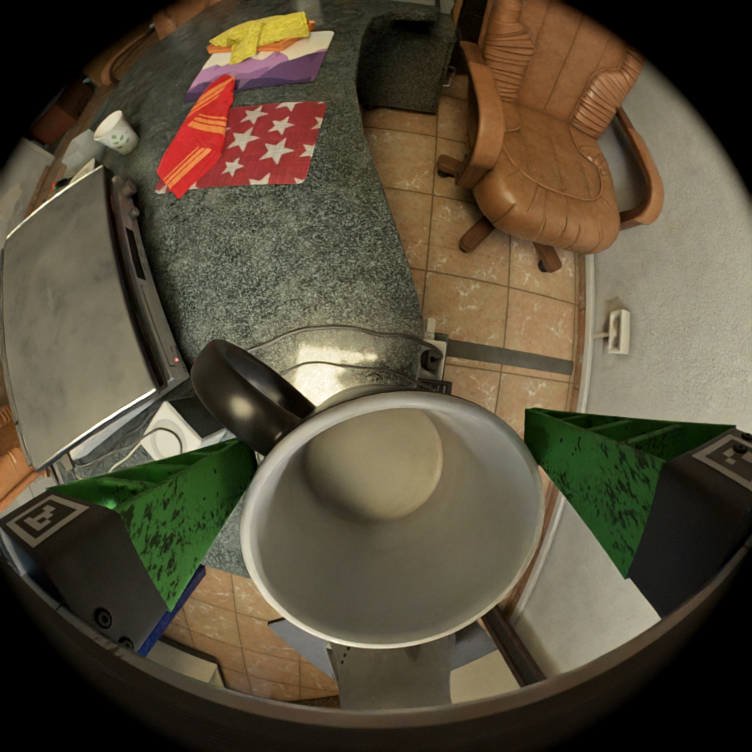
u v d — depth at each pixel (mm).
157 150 440
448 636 419
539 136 720
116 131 348
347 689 312
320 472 165
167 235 449
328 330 458
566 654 689
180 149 436
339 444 165
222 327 456
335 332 458
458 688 837
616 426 63
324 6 421
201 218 449
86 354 292
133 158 439
